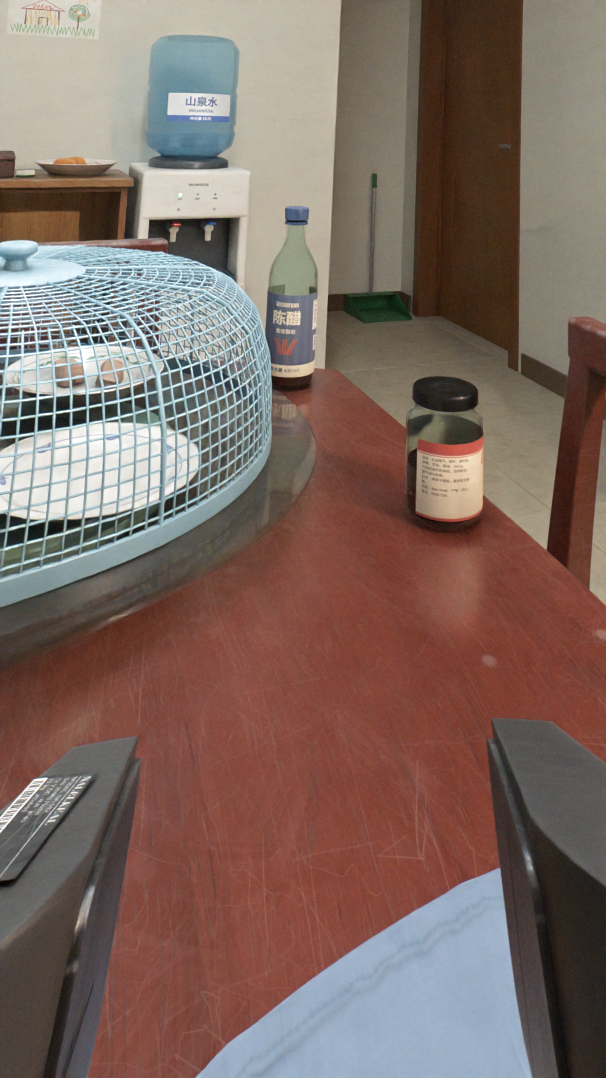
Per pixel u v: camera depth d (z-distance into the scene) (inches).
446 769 19.20
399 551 26.55
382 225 173.12
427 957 16.69
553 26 130.78
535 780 4.21
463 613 23.67
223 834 17.98
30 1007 3.73
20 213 97.39
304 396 40.11
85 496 22.64
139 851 17.84
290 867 17.54
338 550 26.47
